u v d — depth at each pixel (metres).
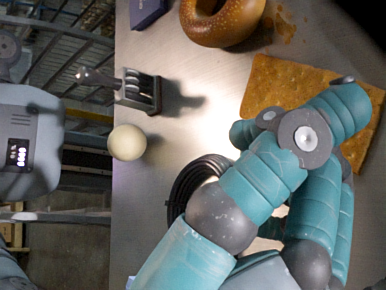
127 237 0.405
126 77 0.305
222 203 0.081
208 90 0.261
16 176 0.546
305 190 0.080
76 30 0.922
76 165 0.757
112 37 1.601
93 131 1.229
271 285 0.078
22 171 0.545
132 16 0.329
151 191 0.356
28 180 0.559
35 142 0.538
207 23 0.203
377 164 0.138
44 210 1.057
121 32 0.379
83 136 0.745
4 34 0.459
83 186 0.782
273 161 0.072
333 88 0.060
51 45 1.003
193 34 0.224
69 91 1.472
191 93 0.282
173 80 0.302
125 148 0.336
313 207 0.077
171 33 0.291
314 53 0.156
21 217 0.985
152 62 0.329
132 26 0.332
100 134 1.180
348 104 0.057
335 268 0.085
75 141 0.740
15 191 0.560
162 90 0.321
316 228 0.075
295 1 0.150
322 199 0.076
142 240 0.377
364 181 0.149
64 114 0.553
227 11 0.180
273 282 0.077
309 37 0.154
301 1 0.145
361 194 0.153
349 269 0.167
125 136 0.330
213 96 0.257
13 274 0.392
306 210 0.078
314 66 0.160
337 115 0.060
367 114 0.057
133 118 0.376
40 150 0.547
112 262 0.440
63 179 0.753
